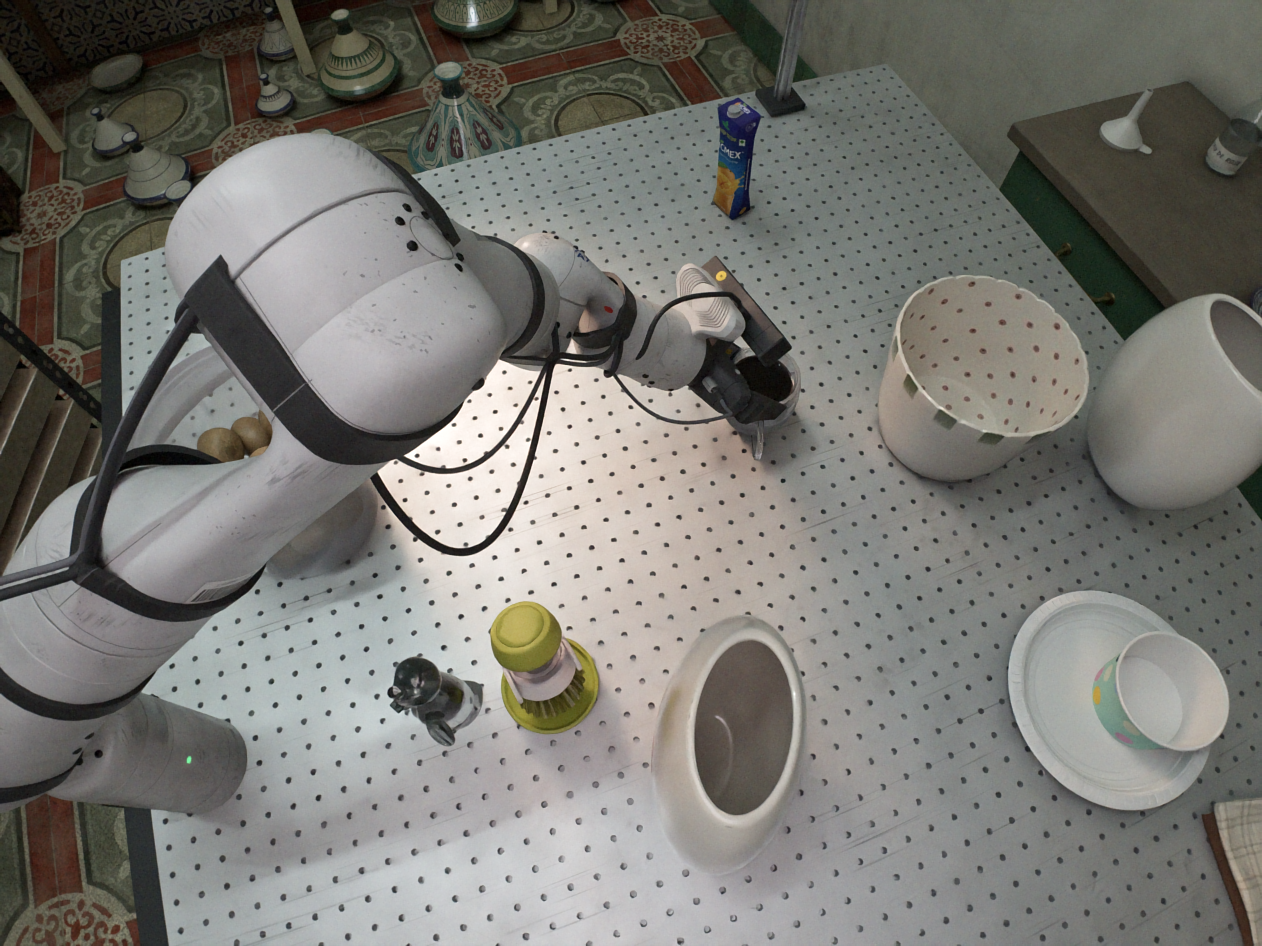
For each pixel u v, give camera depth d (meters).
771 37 2.455
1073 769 0.680
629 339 0.607
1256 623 0.750
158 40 2.698
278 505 0.260
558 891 0.639
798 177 1.064
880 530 0.804
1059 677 0.727
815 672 0.732
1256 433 0.618
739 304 0.653
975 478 0.834
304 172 0.227
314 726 0.705
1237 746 0.690
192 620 0.314
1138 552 0.790
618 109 2.444
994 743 0.698
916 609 0.762
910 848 0.655
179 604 0.300
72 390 1.399
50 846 1.387
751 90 2.497
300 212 0.224
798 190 1.051
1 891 1.341
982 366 0.852
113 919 1.329
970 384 0.875
